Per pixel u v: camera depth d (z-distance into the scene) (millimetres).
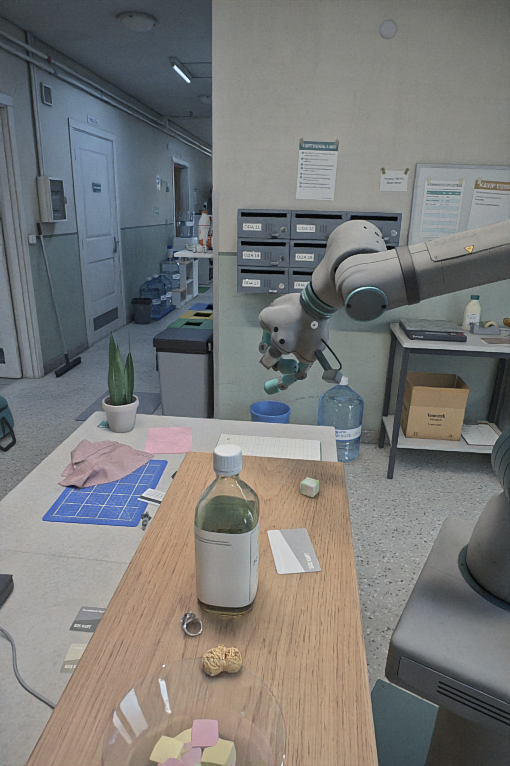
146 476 1265
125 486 1217
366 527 2313
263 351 819
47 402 3681
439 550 773
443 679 582
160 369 3213
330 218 2728
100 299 5380
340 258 632
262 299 2926
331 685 446
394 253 602
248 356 3054
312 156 2634
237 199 2751
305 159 2643
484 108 2470
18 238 3791
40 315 4152
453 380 2853
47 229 4174
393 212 2686
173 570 587
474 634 616
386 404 3000
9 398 3738
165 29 3600
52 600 859
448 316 2842
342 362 3002
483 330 2637
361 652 481
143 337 5571
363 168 2628
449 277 573
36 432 3192
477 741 742
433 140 2546
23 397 3765
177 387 3244
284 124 2597
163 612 525
